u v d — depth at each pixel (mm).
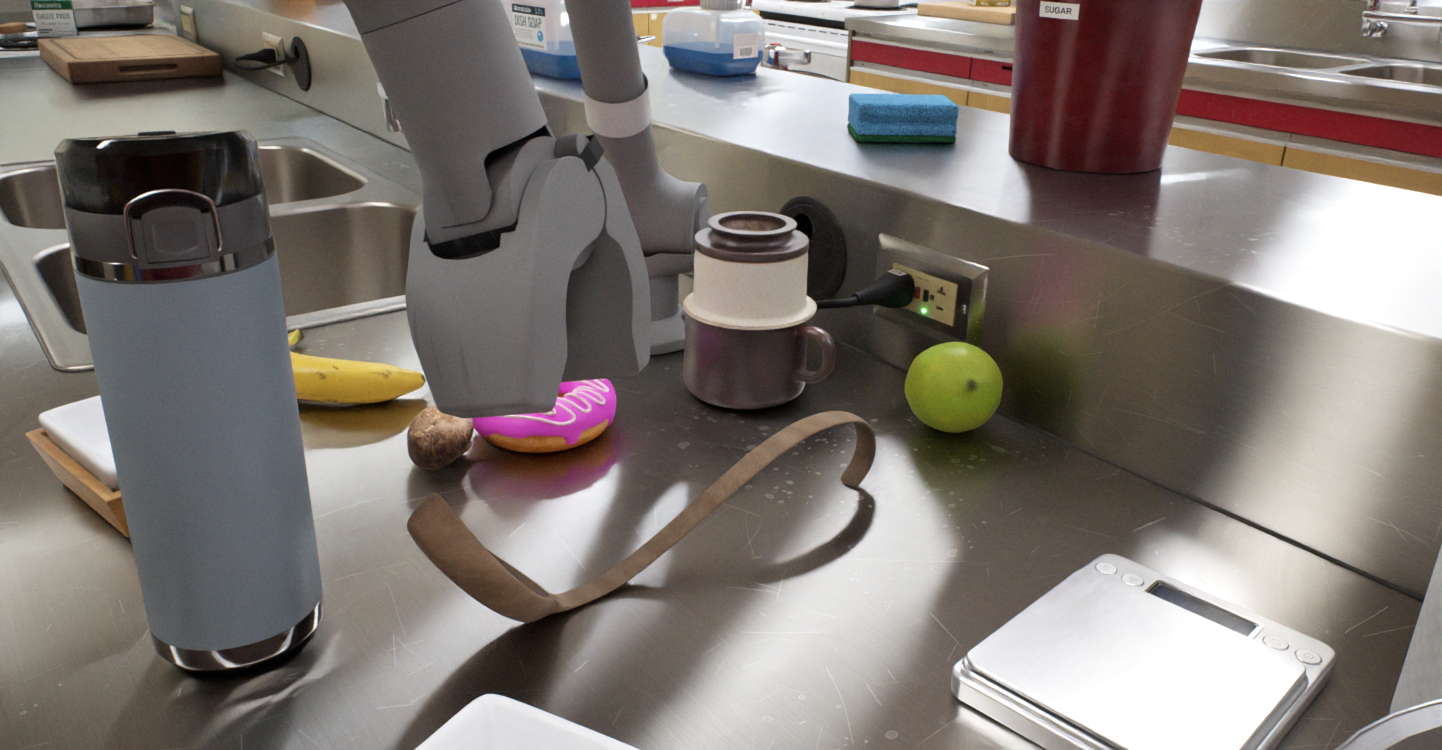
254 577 508
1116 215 801
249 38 2160
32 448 736
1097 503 705
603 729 499
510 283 493
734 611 586
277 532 511
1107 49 883
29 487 687
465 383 511
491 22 489
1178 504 706
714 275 785
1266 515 675
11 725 491
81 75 2125
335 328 956
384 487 700
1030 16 917
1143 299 710
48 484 692
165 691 515
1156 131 923
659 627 571
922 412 771
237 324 468
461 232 516
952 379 754
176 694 513
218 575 499
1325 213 822
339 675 529
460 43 479
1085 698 495
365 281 1378
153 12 3235
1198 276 676
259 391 485
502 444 741
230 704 508
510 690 522
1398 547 616
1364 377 611
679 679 533
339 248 1354
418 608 581
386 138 1697
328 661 539
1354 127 2663
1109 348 738
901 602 598
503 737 439
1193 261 698
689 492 704
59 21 2802
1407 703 500
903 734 502
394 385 807
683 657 549
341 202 1346
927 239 847
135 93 2046
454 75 482
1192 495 713
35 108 1879
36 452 731
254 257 470
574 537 650
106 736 486
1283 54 3240
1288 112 2778
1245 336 660
